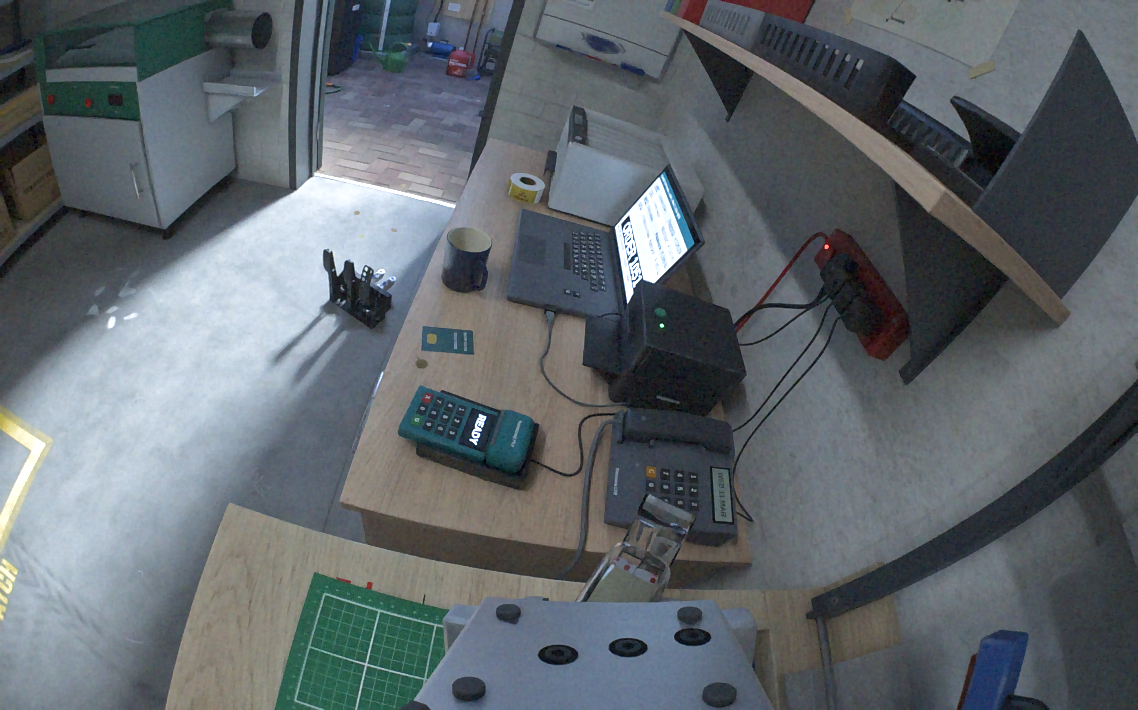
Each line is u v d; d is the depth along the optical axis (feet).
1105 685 0.321
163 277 4.712
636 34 5.043
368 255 6.252
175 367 4.023
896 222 1.731
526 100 5.816
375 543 2.081
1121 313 0.642
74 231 4.509
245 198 6.279
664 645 0.267
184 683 0.704
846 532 1.627
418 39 14.370
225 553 1.005
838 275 1.750
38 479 2.463
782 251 2.644
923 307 1.271
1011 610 0.777
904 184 0.781
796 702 1.144
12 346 3.023
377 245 6.460
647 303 2.327
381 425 1.937
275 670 0.848
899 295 1.663
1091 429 0.614
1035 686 0.554
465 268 2.545
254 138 6.073
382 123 9.426
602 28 5.016
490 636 0.284
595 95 5.726
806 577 1.756
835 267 1.866
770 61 1.537
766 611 1.391
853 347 1.897
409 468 1.843
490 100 5.811
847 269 1.818
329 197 6.928
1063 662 0.506
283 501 3.626
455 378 2.249
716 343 2.281
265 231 5.919
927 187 0.715
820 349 2.130
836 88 1.107
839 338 2.006
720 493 2.015
